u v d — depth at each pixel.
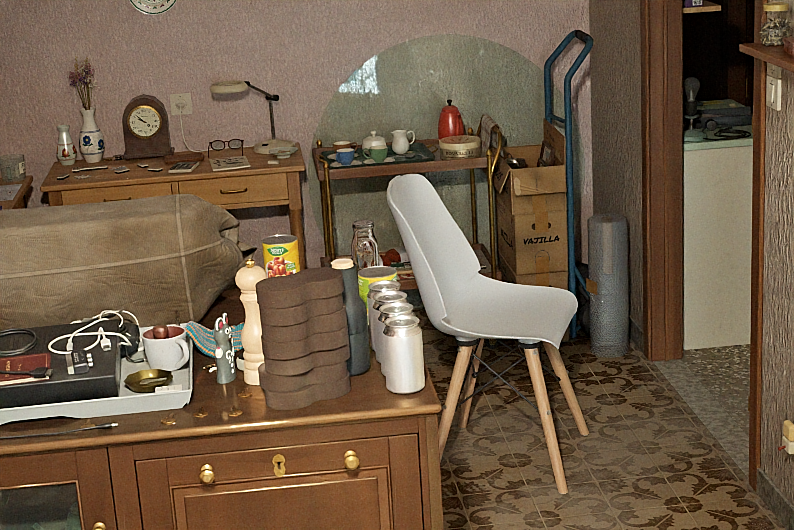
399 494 2.440
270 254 3.033
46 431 2.372
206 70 5.468
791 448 3.630
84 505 2.383
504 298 4.405
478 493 4.142
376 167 5.066
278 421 2.362
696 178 4.990
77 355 2.436
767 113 3.723
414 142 5.453
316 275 2.412
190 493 2.404
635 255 5.185
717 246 5.068
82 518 2.390
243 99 5.514
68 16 5.356
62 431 2.368
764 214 3.811
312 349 2.400
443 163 5.089
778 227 3.715
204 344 2.670
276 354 2.373
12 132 5.452
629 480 4.166
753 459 4.032
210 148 5.552
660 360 5.075
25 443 2.329
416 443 2.417
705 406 4.656
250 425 2.357
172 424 2.370
